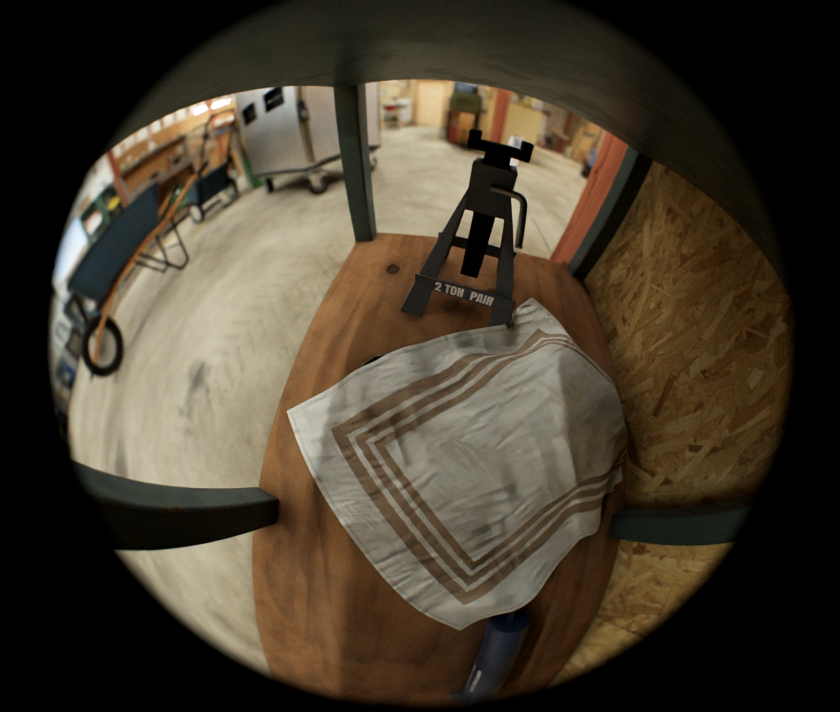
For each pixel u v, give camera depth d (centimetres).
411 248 45.3
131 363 38.4
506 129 186.6
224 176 112.6
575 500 18.6
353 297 37.1
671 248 17.7
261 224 89.6
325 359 30.6
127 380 33.4
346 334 33.1
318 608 10.0
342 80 12.3
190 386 40.8
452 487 22.1
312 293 60.6
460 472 23.1
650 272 24.1
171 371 41.9
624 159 18.5
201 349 47.9
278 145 74.5
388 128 467.7
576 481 18.4
